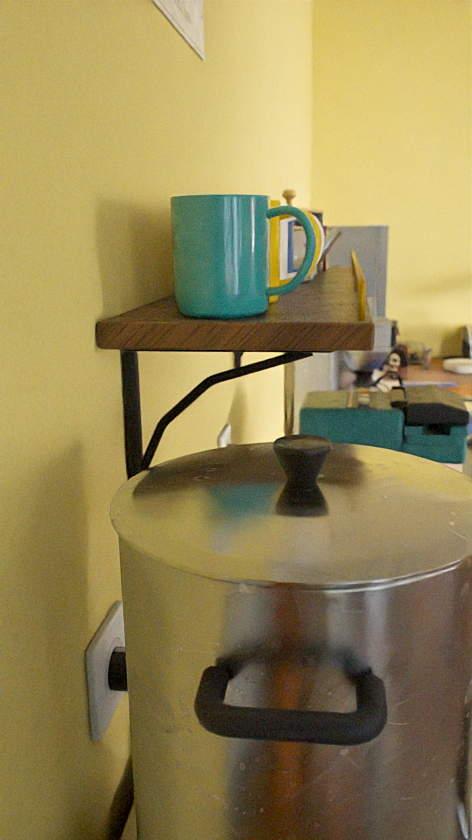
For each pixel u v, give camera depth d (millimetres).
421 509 373
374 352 2382
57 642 518
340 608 318
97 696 581
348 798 344
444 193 3925
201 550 335
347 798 344
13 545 445
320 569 317
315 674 326
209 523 360
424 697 345
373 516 362
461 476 430
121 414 656
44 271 482
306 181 3545
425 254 4017
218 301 574
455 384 3352
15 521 447
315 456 393
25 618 464
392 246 4030
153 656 365
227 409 1261
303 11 3052
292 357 628
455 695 360
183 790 370
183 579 336
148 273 736
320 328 553
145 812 408
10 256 433
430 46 3755
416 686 340
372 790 346
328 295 780
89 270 567
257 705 334
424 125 3853
